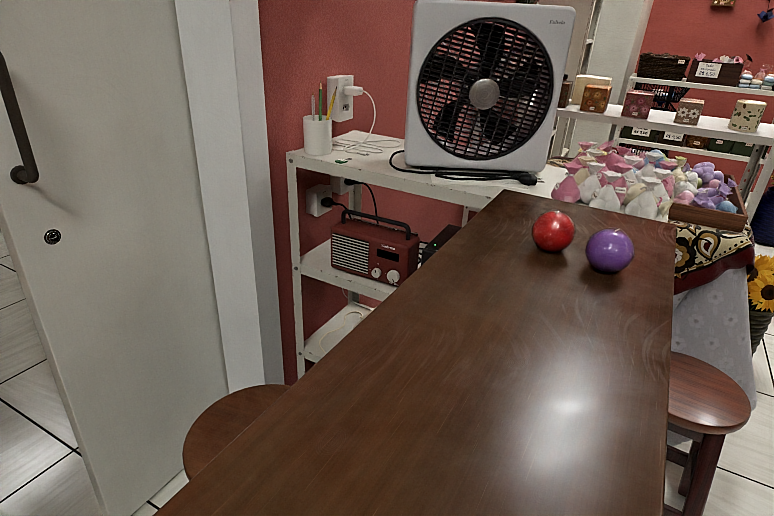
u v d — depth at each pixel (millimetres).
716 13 3530
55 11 844
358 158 1200
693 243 1320
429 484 355
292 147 1267
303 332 1557
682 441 1548
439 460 374
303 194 1363
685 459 1402
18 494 1365
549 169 1193
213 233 1261
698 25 3605
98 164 982
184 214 1205
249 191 1147
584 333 532
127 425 1222
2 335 1979
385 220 1223
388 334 513
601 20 3096
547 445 392
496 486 356
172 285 1231
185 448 927
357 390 437
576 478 365
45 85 861
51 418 1611
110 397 1155
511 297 591
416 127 1089
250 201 1159
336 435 391
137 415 1242
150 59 1021
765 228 3090
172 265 1214
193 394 1404
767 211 3082
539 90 1153
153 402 1278
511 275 640
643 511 343
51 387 1735
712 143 3022
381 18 1477
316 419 405
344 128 1457
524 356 491
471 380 456
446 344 503
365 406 420
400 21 1580
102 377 1121
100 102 953
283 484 349
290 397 426
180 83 1099
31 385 1739
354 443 384
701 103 1681
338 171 1157
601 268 648
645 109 1770
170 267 1210
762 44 3474
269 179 1198
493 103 1064
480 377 460
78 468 1447
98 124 961
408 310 555
